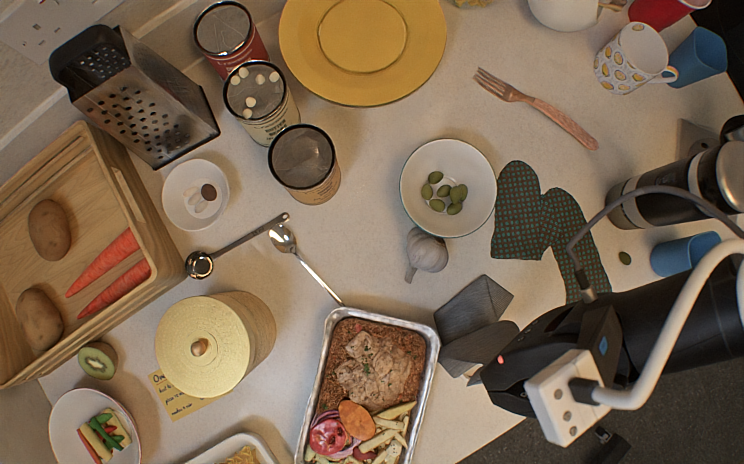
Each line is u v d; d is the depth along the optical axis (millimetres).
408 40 487
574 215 558
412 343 534
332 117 568
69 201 560
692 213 388
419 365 526
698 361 227
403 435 517
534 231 555
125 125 438
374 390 515
